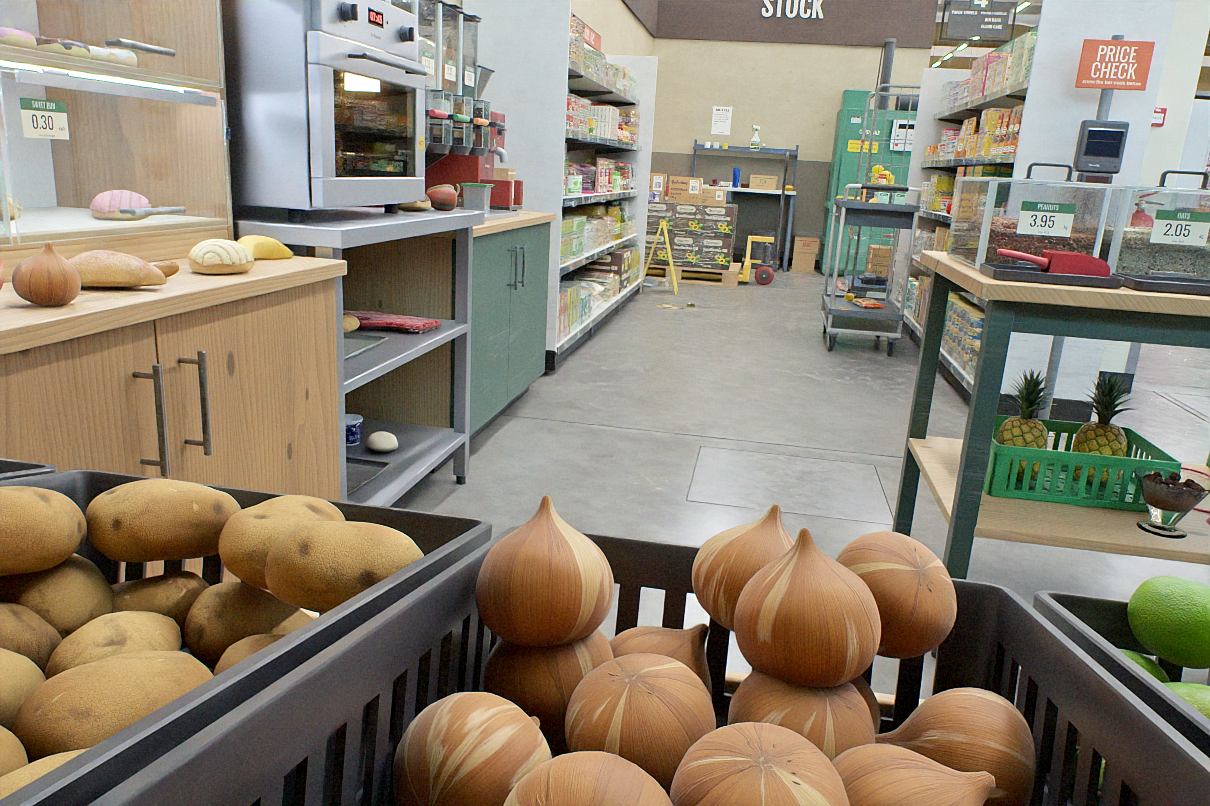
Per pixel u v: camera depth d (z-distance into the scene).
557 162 4.089
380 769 0.376
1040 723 0.445
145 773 0.227
